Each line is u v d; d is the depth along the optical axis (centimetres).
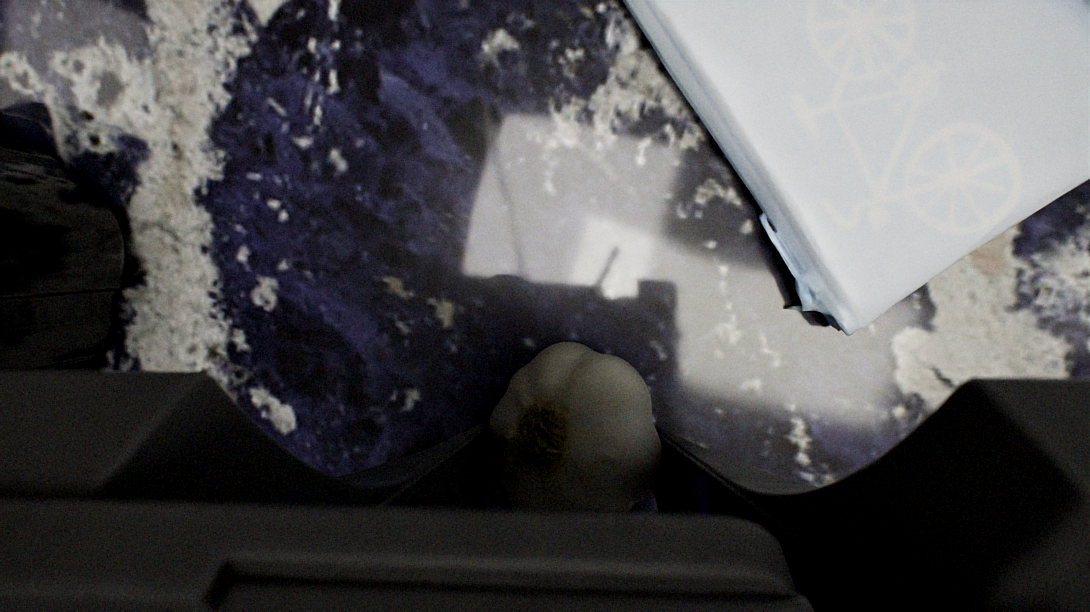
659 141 14.5
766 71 12.9
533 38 14.5
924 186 13.0
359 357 16.0
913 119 12.7
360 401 16.2
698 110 13.7
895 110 12.8
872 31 12.7
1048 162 12.6
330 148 15.4
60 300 14.1
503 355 15.6
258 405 16.5
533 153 14.9
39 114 16.1
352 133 15.3
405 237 15.5
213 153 15.8
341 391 16.2
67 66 15.9
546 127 14.8
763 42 12.8
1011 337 14.2
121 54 15.7
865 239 13.1
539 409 12.8
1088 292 13.9
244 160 15.7
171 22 15.5
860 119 12.8
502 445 13.4
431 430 16.0
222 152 15.7
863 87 12.8
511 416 13.4
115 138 16.0
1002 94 12.5
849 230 13.1
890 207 13.1
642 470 11.6
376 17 14.9
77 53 15.8
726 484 8.3
